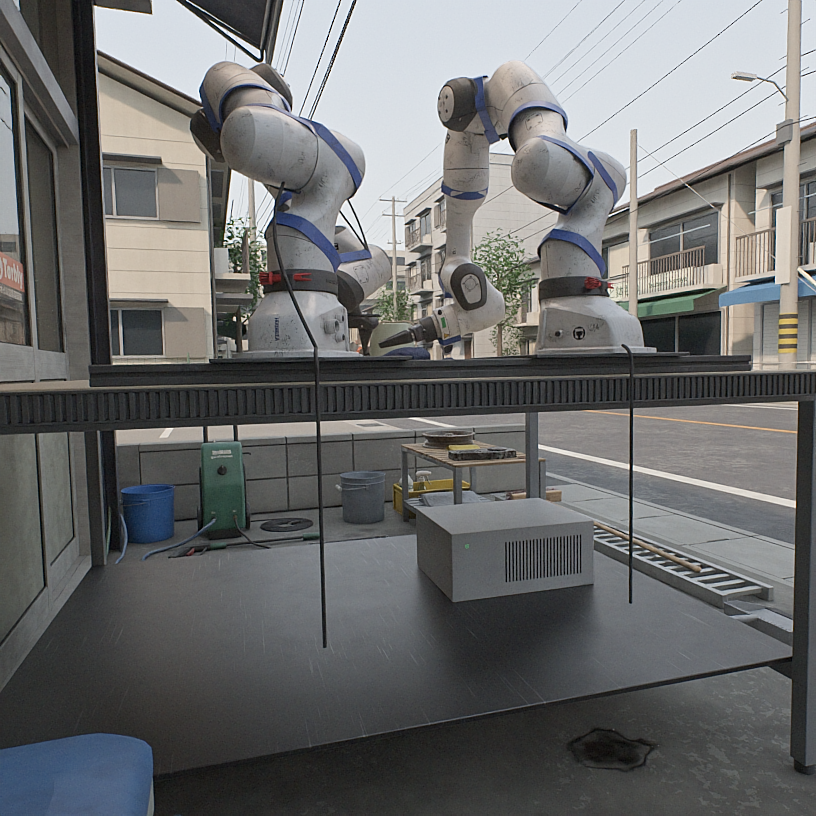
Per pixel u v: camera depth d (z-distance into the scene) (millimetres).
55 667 1276
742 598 2184
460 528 1631
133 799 383
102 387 836
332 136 1001
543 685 1167
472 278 1497
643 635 1373
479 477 4061
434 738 1394
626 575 1765
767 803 1169
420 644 1350
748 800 1178
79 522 2835
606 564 1866
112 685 1198
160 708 1112
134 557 2809
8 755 417
